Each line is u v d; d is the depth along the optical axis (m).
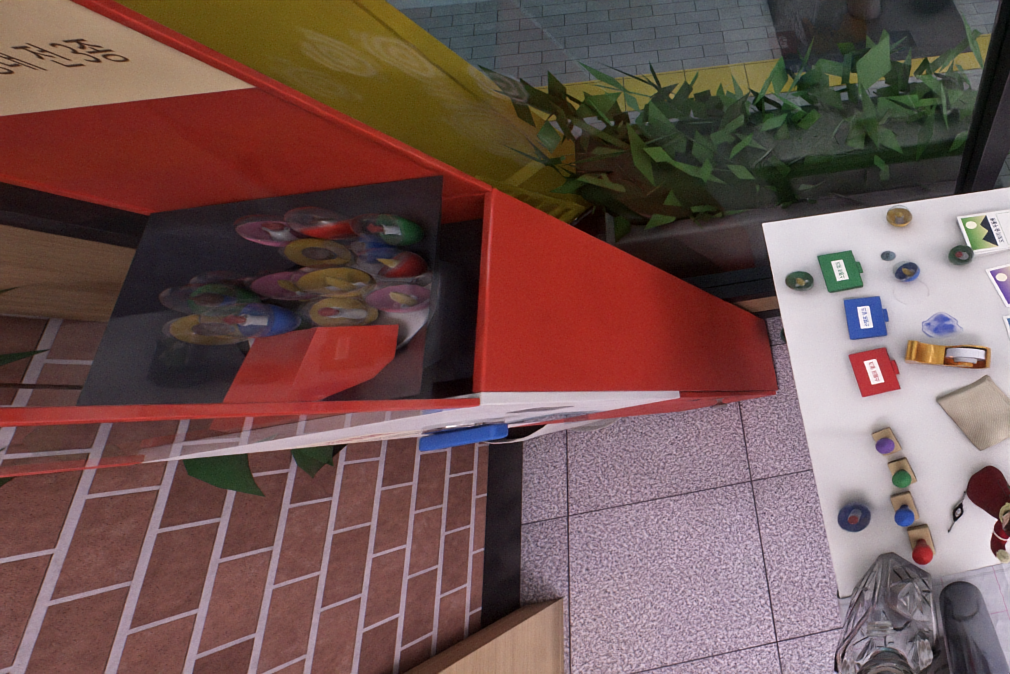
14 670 0.498
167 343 0.370
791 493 1.177
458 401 0.355
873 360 0.550
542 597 1.083
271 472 0.737
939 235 0.636
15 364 0.551
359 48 0.752
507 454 1.161
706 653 1.045
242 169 0.367
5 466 0.267
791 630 1.064
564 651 1.043
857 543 0.488
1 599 0.503
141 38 0.255
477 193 0.452
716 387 0.845
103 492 0.584
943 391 0.552
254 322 0.339
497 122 0.993
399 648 0.832
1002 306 0.596
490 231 0.436
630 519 1.149
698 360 0.804
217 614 0.643
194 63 0.274
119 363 0.351
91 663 0.542
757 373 1.110
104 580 0.566
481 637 0.924
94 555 0.565
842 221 0.643
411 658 0.845
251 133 0.333
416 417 0.377
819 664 1.040
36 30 0.241
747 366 1.052
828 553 1.125
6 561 0.511
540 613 1.014
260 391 0.340
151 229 0.390
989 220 0.631
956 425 0.537
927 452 0.525
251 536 0.696
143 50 0.261
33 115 0.289
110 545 0.577
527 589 1.089
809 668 1.036
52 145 0.313
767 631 1.062
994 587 0.474
